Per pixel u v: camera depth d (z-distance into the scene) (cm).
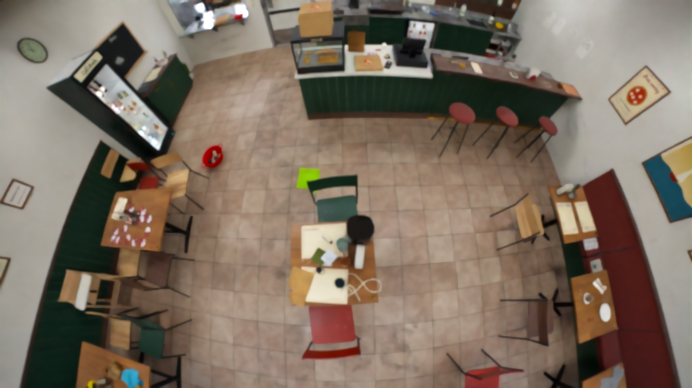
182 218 274.9
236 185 293.5
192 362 201.4
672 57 105.2
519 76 229.4
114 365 128.5
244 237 266.1
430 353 213.6
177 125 345.2
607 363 149.7
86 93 157.7
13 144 111.2
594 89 202.8
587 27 186.6
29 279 122.1
